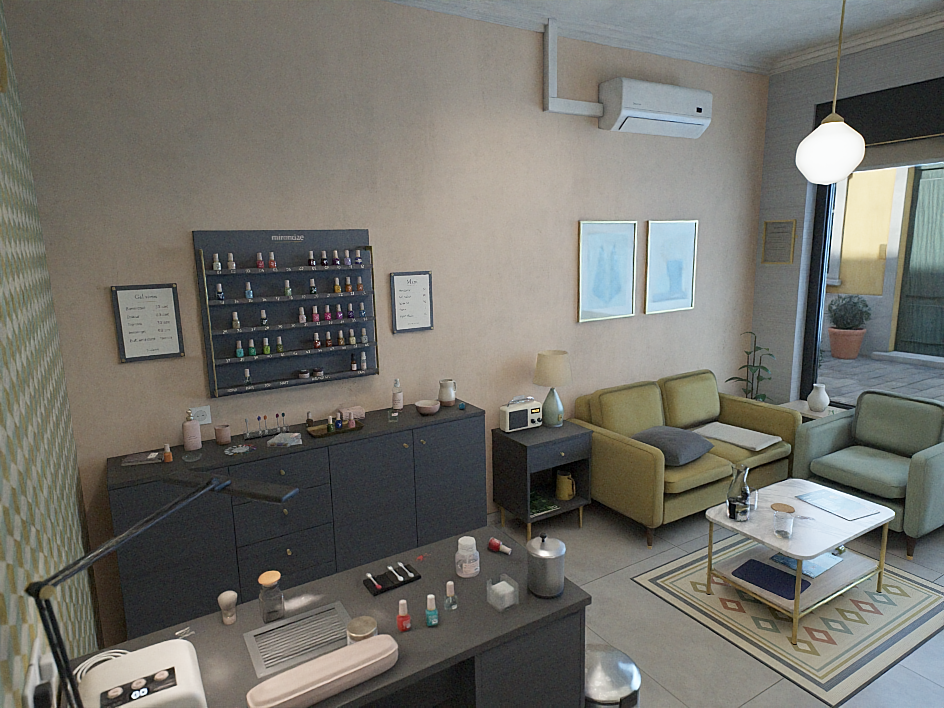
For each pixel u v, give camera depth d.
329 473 2.682
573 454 3.411
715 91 4.110
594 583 3.002
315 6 2.683
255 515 2.524
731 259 4.467
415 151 3.029
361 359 3.023
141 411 2.553
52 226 2.305
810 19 3.499
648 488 3.203
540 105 3.383
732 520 2.741
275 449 2.555
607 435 3.454
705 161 4.162
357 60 2.813
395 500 2.868
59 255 2.329
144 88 2.394
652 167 3.907
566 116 3.488
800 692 2.276
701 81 4.025
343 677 1.289
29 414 1.429
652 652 2.500
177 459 2.467
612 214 3.786
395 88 2.928
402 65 2.930
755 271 4.638
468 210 3.238
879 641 2.543
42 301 1.987
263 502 2.534
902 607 2.769
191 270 2.574
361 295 2.973
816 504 2.876
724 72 4.128
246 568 2.538
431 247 3.154
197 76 2.483
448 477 3.008
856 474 3.296
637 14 3.322
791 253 4.361
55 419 1.906
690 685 2.316
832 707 2.198
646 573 3.073
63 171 2.298
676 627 2.655
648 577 3.036
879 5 3.329
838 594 2.669
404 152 2.999
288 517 2.601
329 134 2.794
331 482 2.682
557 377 3.421
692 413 3.991
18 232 1.664
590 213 3.690
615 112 3.479
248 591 2.557
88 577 2.295
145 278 2.489
